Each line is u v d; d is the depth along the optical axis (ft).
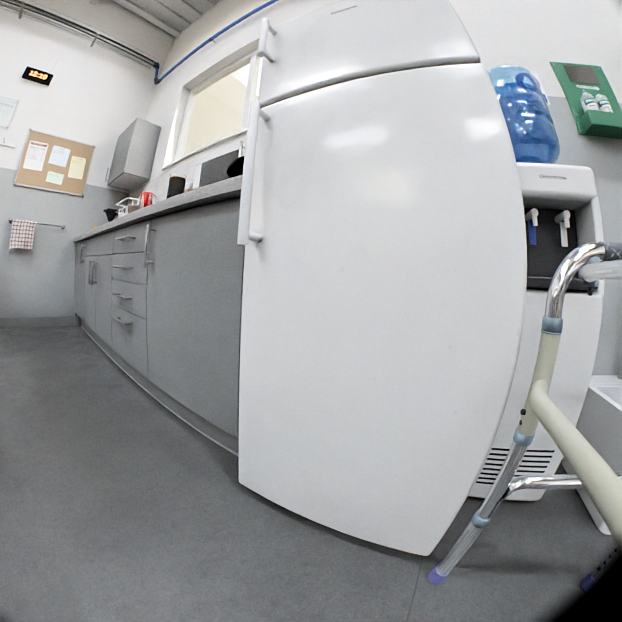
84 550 0.697
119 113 7.210
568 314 0.997
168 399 3.165
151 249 3.068
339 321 1.364
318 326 1.438
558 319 0.583
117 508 1.219
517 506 0.870
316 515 1.299
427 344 1.068
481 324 0.908
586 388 0.782
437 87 0.999
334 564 0.932
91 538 0.825
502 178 0.839
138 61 7.135
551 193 1.099
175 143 6.901
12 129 4.096
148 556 0.857
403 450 1.054
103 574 0.578
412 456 1.016
